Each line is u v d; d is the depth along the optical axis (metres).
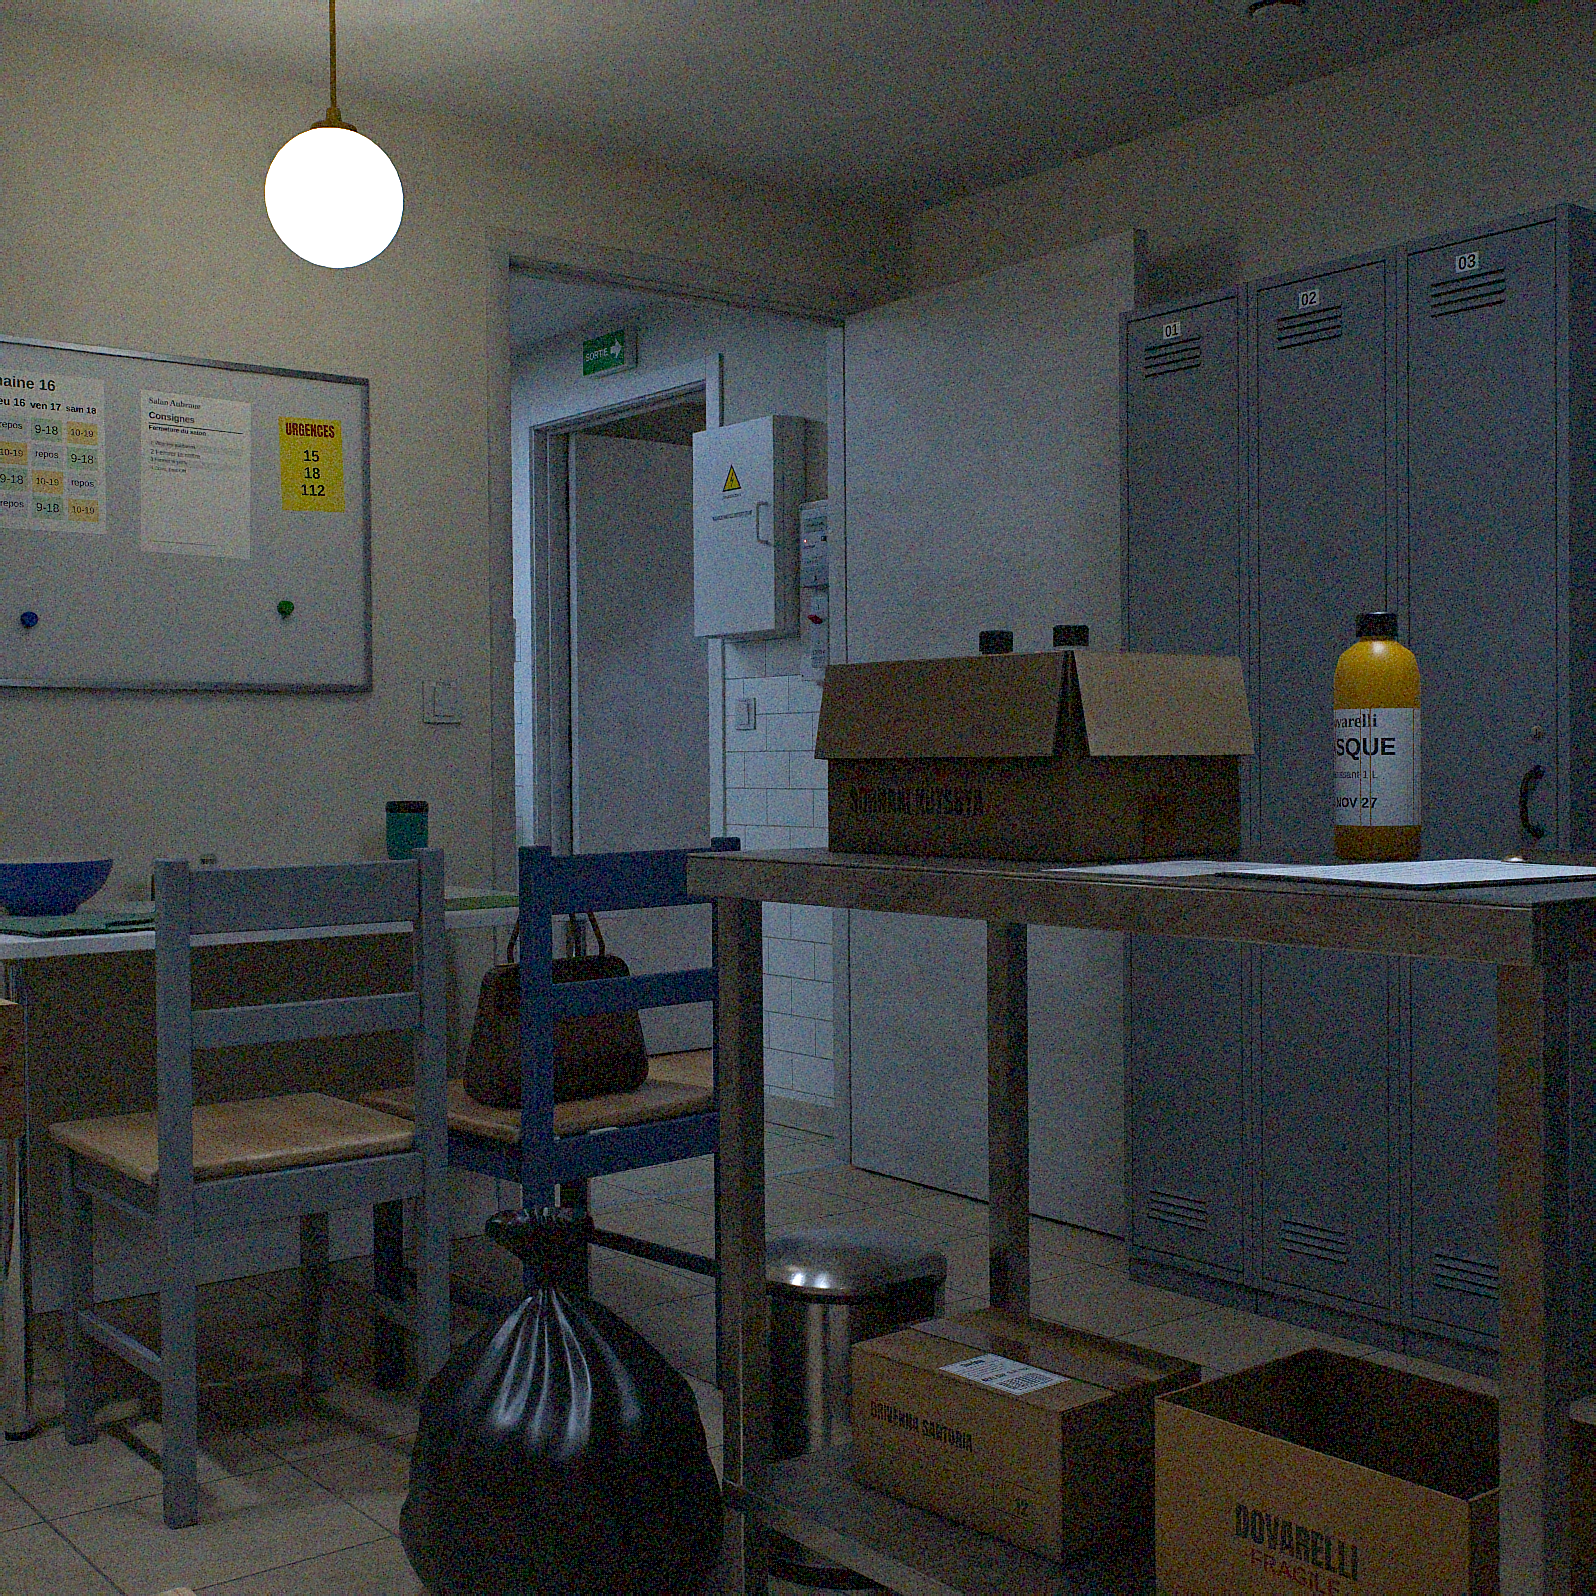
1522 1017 1.365
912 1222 4.129
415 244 3.954
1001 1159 2.354
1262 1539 1.674
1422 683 3.130
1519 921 1.330
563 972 3.031
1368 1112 3.224
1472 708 3.060
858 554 4.613
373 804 3.905
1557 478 2.940
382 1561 2.404
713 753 5.440
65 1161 2.819
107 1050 3.582
